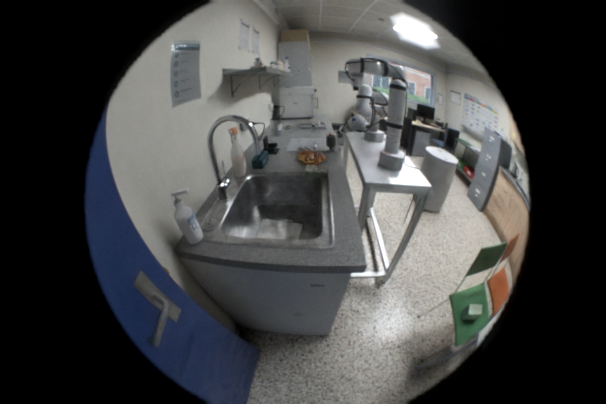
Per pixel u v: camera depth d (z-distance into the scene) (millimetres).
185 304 367
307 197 998
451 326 875
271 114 2002
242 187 870
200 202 767
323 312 748
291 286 600
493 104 1370
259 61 862
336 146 1266
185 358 280
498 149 1357
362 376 749
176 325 306
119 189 294
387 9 945
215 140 864
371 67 671
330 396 631
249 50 1049
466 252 1470
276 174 946
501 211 1441
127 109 252
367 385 672
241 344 675
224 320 881
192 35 382
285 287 607
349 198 775
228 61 803
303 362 882
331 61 3056
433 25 738
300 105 1945
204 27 420
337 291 612
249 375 690
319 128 1680
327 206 731
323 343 1001
